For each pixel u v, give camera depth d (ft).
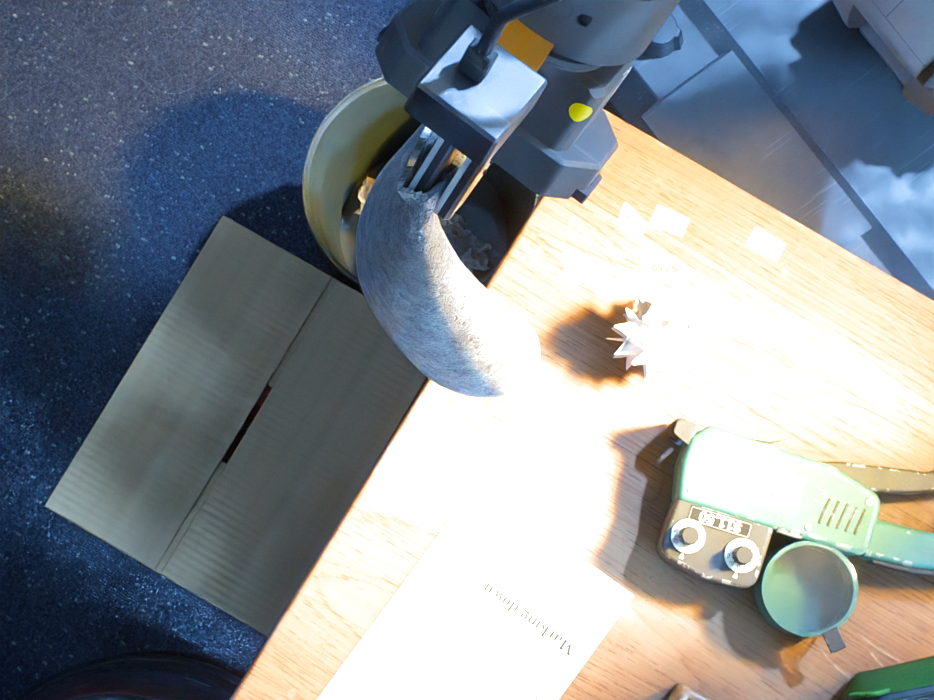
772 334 4.864
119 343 7.513
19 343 7.514
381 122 7.130
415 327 3.654
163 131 7.617
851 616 4.776
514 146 3.033
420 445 4.831
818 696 4.752
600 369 4.854
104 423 5.816
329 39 7.661
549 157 3.017
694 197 4.907
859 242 6.848
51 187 7.590
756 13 7.097
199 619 7.381
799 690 4.754
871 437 4.831
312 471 5.796
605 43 2.850
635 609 4.780
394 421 5.814
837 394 4.844
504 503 4.810
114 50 7.658
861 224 6.926
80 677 7.018
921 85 5.849
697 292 4.877
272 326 5.851
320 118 7.622
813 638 4.770
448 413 4.841
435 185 3.233
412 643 4.768
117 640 7.372
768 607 4.649
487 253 7.540
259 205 7.579
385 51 3.076
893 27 5.524
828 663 4.762
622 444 4.830
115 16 7.675
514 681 4.756
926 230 6.996
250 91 7.636
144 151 7.607
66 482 5.794
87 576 7.402
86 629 7.377
